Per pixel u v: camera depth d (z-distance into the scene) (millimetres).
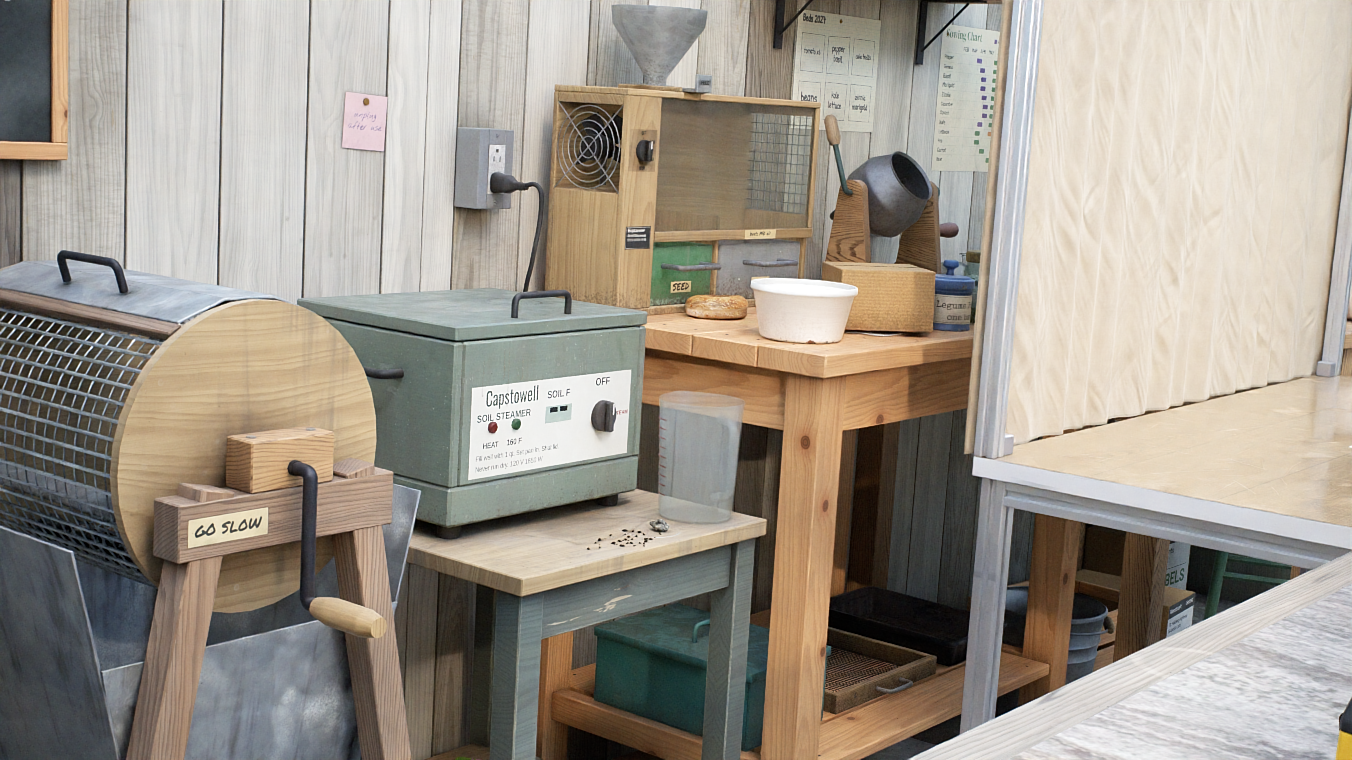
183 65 2220
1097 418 2698
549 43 2727
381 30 2462
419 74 2529
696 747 2618
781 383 2473
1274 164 3138
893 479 3527
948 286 2716
